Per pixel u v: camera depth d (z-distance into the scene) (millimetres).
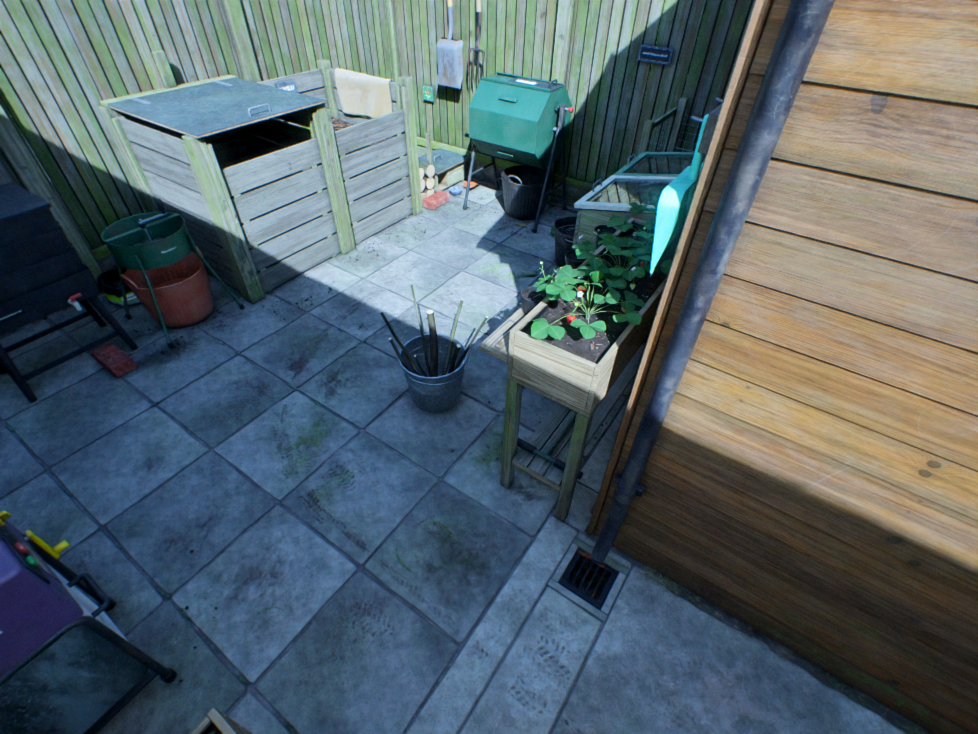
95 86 2626
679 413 1287
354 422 2255
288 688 1477
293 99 2732
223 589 1689
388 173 3438
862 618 1324
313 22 3469
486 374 2508
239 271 2767
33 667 1430
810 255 903
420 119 4392
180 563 1753
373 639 1581
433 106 4233
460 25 3691
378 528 1868
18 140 2431
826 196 837
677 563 1661
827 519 1206
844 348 957
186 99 2695
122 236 2399
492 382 2466
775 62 723
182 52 2893
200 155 2340
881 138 754
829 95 763
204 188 2457
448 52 3722
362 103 3525
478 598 1682
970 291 798
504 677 1508
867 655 1388
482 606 1663
